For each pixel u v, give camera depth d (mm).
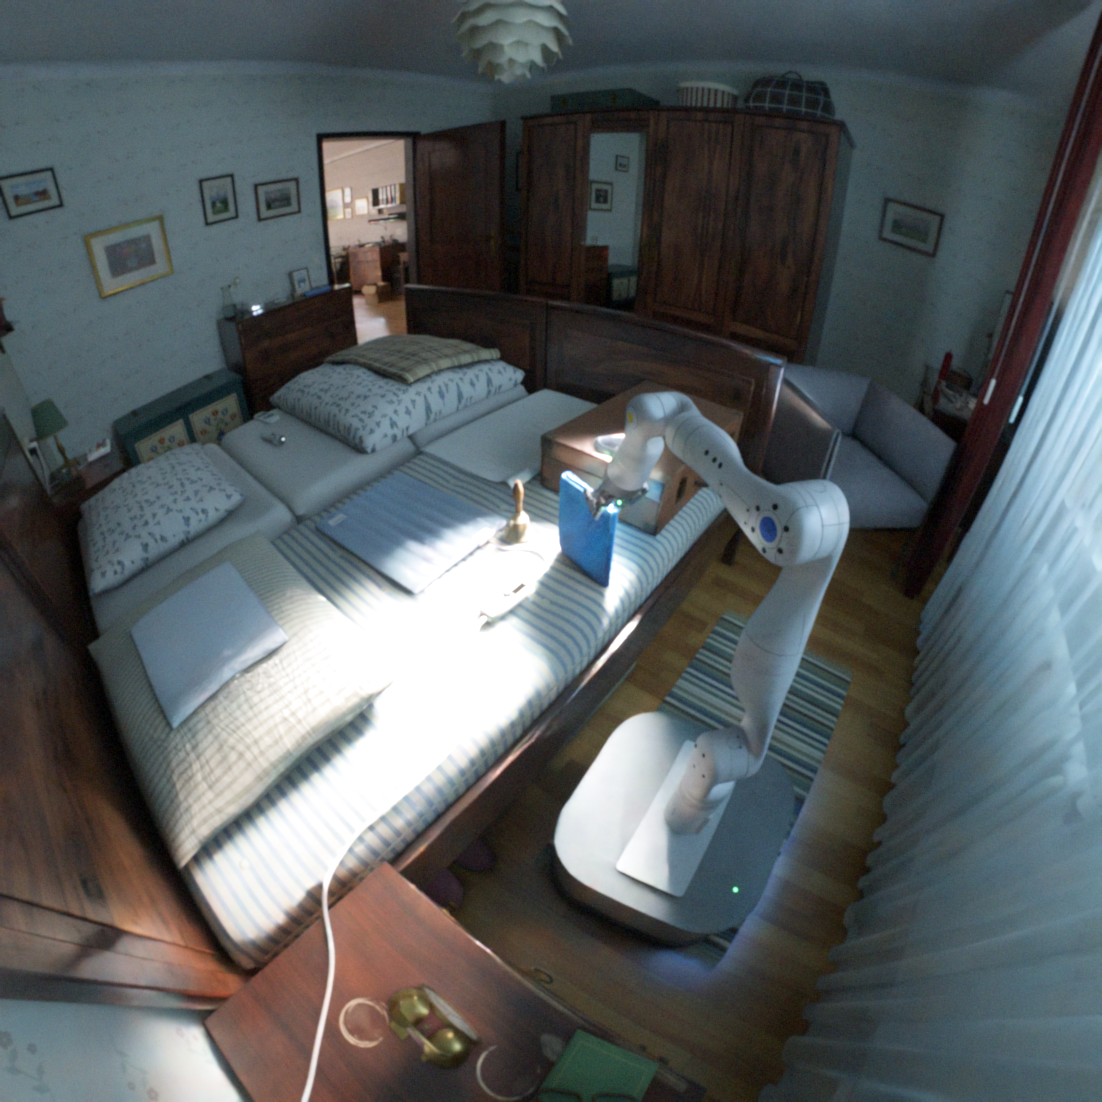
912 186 1927
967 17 880
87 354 1846
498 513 1363
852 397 1939
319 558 1194
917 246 2121
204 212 2020
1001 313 1902
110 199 1532
